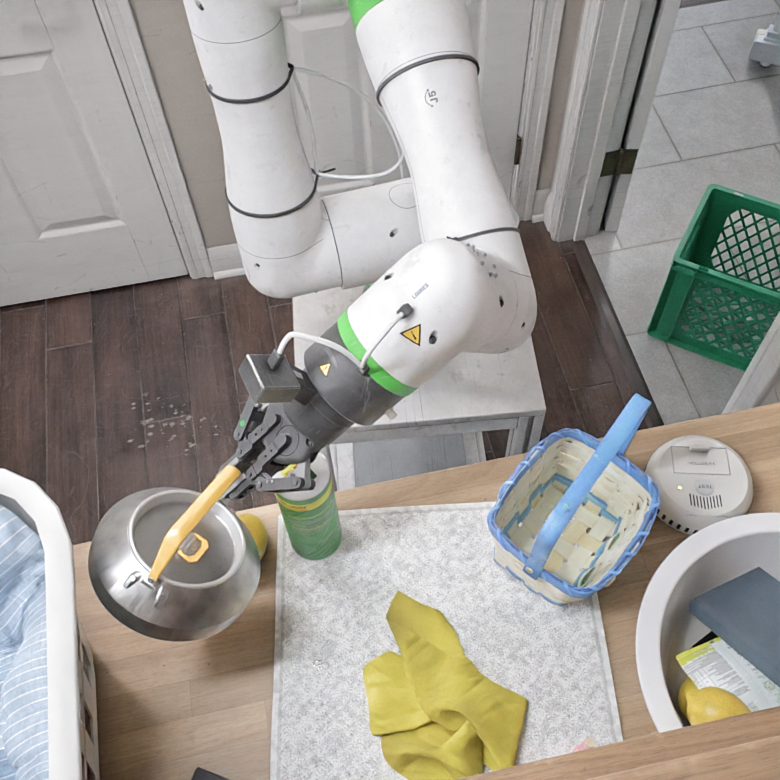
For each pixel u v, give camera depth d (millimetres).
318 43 2095
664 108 2991
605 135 2353
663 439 1199
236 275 2660
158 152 2245
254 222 1174
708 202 2380
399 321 805
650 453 1189
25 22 1909
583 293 2594
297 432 898
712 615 981
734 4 3263
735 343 2385
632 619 1072
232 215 1199
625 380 2433
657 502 1027
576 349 2491
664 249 2673
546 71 2283
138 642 1072
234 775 992
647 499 1144
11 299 2589
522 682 1032
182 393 2447
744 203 2353
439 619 1058
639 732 1005
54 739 767
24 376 2489
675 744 620
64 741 766
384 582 1099
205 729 1018
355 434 1376
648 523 1014
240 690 1040
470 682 1008
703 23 3213
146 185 2339
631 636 1061
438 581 1098
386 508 1152
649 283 2607
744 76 3061
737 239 2453
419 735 1004
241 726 1019
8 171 2226
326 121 2288
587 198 2544
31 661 826
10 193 2273
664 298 2377
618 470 1070
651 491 1042
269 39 1007
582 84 2220
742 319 2304
